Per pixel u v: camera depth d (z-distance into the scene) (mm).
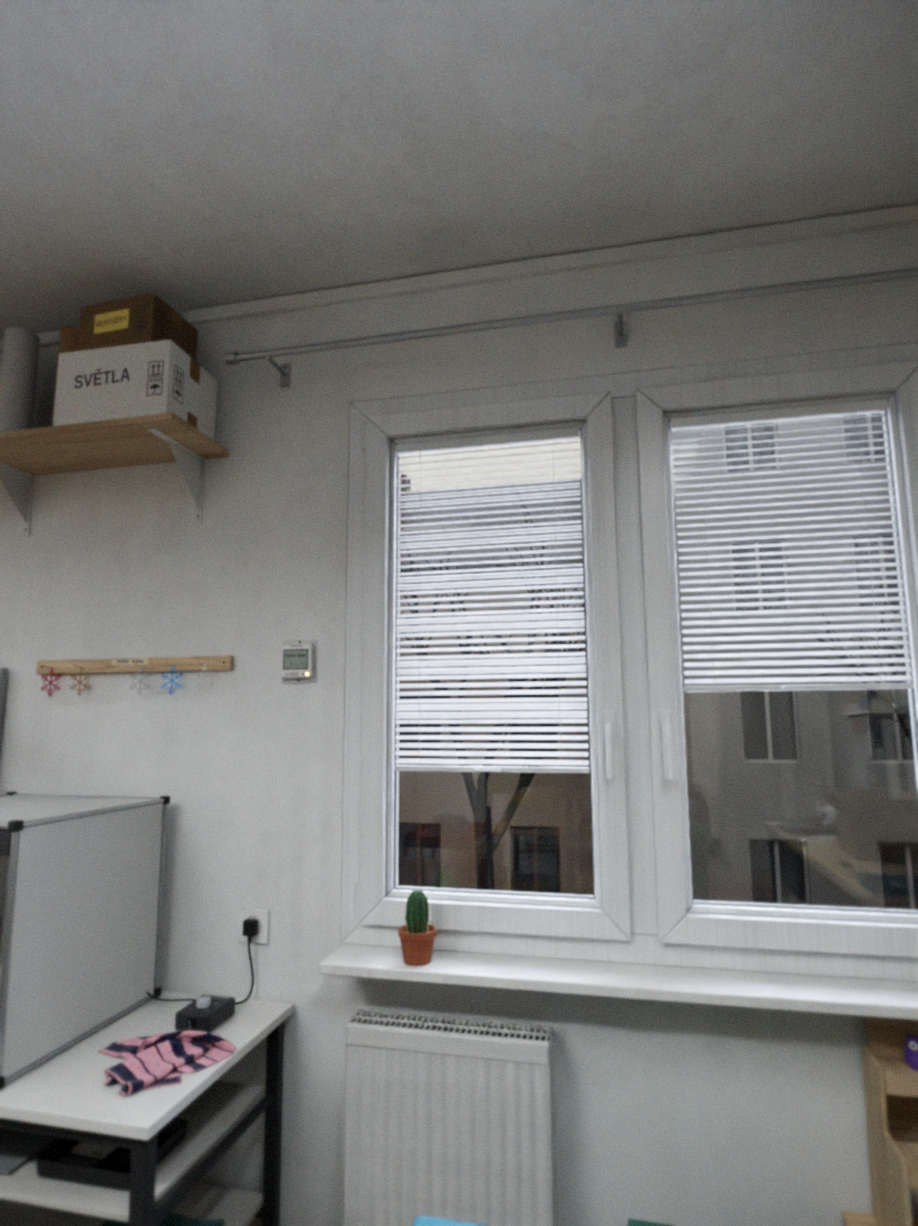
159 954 1889
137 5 1255
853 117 1497
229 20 1285
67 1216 1667
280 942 1870
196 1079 1439
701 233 1861
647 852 1698
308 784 1913
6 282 2054
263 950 1878
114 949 1731
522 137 1551
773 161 1618
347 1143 1651
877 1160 1445
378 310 2064
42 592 2194
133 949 1797
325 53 1351
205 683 2024
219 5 1257
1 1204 1707
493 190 1708
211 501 2102
